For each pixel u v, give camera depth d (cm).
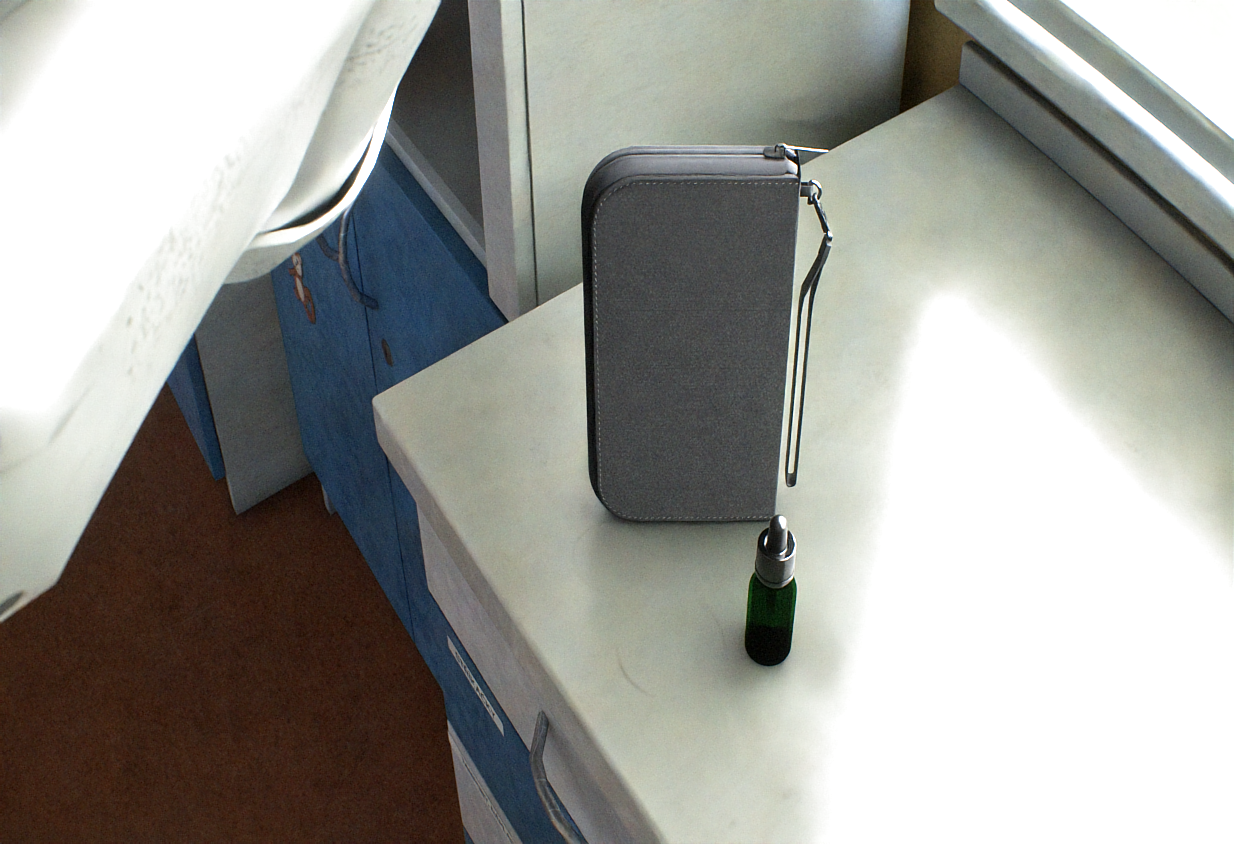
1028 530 90.3
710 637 85.8
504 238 108.3
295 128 24.4
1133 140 101.9
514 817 113.7
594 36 101.0
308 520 209.0
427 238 123.7
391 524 170.4
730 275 79.1
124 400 21.4
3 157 18.8
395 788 181.0
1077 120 106.6
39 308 19.1
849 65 119.4
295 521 208.9
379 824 177.7
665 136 110.6
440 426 96.9
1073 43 105.6
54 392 19.5
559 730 94.4
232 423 200.3
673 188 75.7
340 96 26.8
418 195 125.1
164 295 21.5
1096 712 81.5
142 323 21.1
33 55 19.5
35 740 184.7
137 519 209.4
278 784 181.2
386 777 182.0
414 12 26.1
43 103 19.4
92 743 184.7
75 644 194.9
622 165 75.5
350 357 160.7
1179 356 100.1
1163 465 93.5
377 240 136.7
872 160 114.4
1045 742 80.4
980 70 118.2
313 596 200.3
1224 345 100.8
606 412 85.4
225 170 21.9
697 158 75.5
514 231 106.4
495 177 105.7
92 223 19.7
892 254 107.2
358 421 167.4
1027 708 81.9
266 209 26.6
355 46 25.6
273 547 205.9
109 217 19.9
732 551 89.9
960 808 78.0
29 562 20.5
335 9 23.2
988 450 94.7
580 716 82.7
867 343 101.2
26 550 20.2
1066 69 106.4
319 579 202.2
